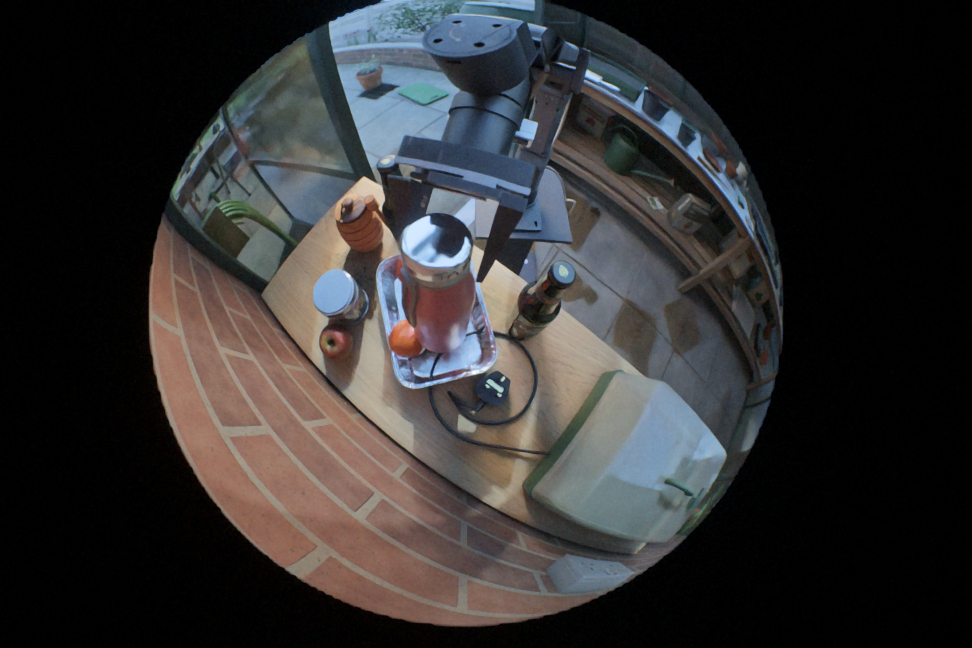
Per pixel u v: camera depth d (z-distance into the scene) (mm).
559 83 335
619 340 1271
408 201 210
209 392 143
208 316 231
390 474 321
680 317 1299
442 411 461
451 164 187
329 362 480
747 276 1110
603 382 436
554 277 273
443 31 101
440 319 263
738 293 1010
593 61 742
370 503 218
